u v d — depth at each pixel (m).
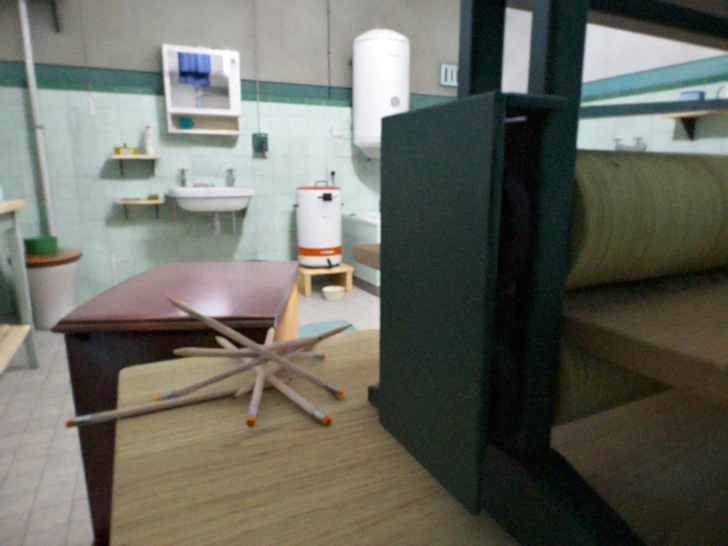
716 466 0.328
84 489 1.404
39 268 2.655
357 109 3.676
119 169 3.286
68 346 0.686
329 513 0.284
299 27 3.643
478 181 0.200
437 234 0.231
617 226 0.243
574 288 0.270
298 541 0.262
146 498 0.297
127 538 0.264
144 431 0.375
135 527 0.272
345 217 3.961
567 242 0.238
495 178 0.193
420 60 4.143
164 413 0.403
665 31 0.321
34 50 2.961
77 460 1.547
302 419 0.393
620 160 0.262
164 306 0.741
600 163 0.252
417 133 0.238
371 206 4.194
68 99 3.082
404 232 0.259
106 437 0.720
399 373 0.279
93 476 0.732
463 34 0.263
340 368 0.496
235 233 3.719
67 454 1.580
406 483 0.312
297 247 3.696
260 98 3.608
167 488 0.307
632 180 0.253
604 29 3.452
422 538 0.265
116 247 3.370
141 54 3.220
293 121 3.753
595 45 3.530
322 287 3.902
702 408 0.410
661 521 0.276
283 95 3.687
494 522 0.277
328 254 3.601
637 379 0.278
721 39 0.341
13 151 3.006
